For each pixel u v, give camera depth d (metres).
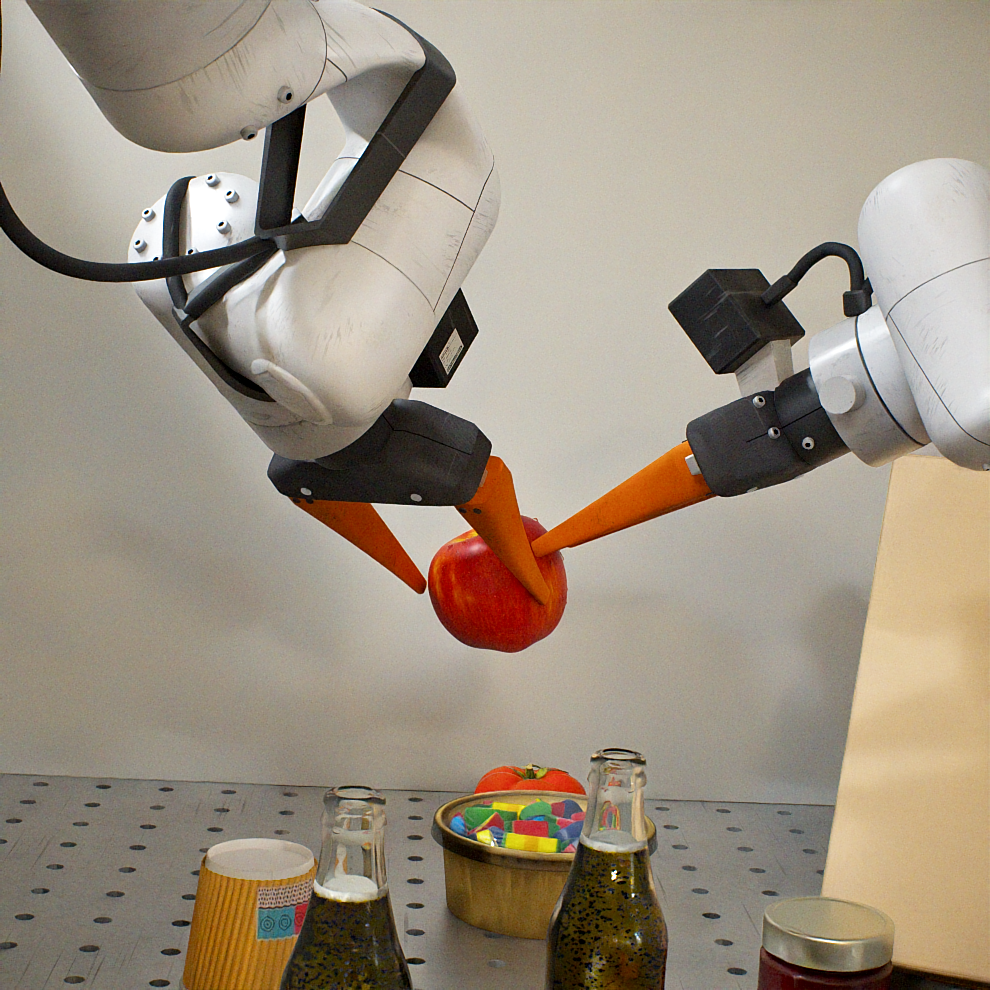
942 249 0.801
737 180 1.472
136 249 0.805
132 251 0.812
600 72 1.457
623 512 0.980
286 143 0.770
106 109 0.650
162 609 1.495
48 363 1.467
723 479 0.918
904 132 1.473
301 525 1.491
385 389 0.760
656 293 1.481
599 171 1.467
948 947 1.118
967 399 0.786
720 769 1.531
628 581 1.508
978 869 1.128
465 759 1.521
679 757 1.528
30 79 1.439
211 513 1.487
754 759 1.531
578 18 1.452
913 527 1.216
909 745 1.168
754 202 1.475
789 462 0.930
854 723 1.185
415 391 1.482
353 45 0.681
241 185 0.806
